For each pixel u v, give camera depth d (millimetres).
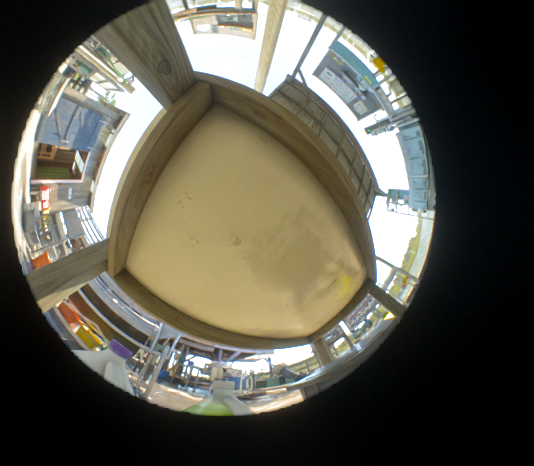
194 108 208
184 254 306
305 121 1835
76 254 133
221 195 283
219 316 328
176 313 319
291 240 281
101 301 547
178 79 135
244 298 309
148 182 252
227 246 294
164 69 92
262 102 169
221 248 296
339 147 1661
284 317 313
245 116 243
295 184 267
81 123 854
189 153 279
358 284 270
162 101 193
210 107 250
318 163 201
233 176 277
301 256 283
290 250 283
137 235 315
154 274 326
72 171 2108
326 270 280
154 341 567
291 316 311
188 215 294
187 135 275
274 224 280
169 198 293
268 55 352
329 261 277
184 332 252
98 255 219
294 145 220
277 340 317
